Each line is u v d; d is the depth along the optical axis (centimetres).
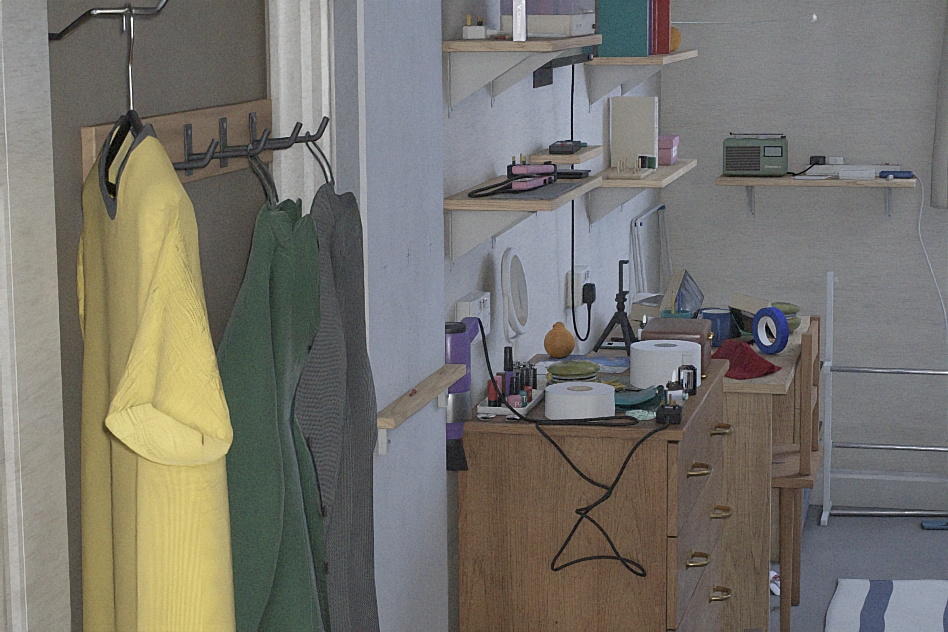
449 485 416.2
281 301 263.6
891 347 686.4
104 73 244.1
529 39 405.6
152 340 188.4
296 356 267.7
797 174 671.2
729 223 692.3
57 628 208.8
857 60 675.1
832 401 693.4
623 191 561.9
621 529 409.3
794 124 682.7
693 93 688.6
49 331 205.3
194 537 196.2
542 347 505.6
